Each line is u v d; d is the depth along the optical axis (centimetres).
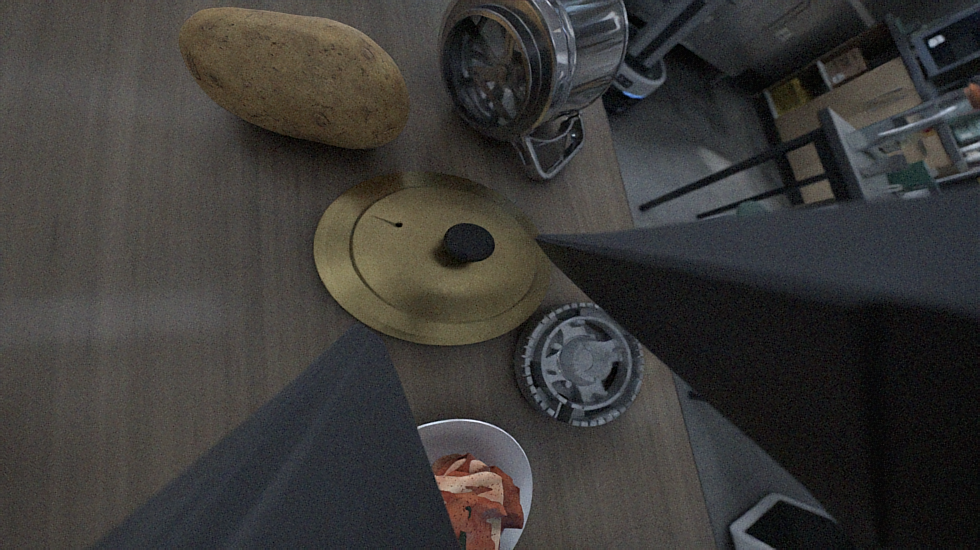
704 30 200.9
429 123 22.6
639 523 23.0
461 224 17.0
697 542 25.4
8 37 13.2
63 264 12.4
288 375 15.1
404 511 5.7
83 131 13.7
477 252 17.0
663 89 212.2
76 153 13.4
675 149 199.4
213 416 13.5
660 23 126.6
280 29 12.3
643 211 164.8
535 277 22.2
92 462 11.6
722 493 140.6
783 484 166.3
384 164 20.2
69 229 12.7
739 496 146.0
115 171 13.8
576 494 21.1
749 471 154.5
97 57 14.5
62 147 13.2
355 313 16.3
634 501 23.3
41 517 10.8
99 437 11.8
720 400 5.3
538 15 15.4
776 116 285.1
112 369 12.4
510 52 18.8
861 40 240.4
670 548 23.9
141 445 12.3
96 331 12.4
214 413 13.5
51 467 11.1
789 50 271.5
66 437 11.4
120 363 12.5
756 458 160.1
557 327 21.7
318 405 5.7
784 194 280.2
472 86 22.2
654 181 177.5
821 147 100.9
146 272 13.5
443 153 22.6
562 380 22.6
